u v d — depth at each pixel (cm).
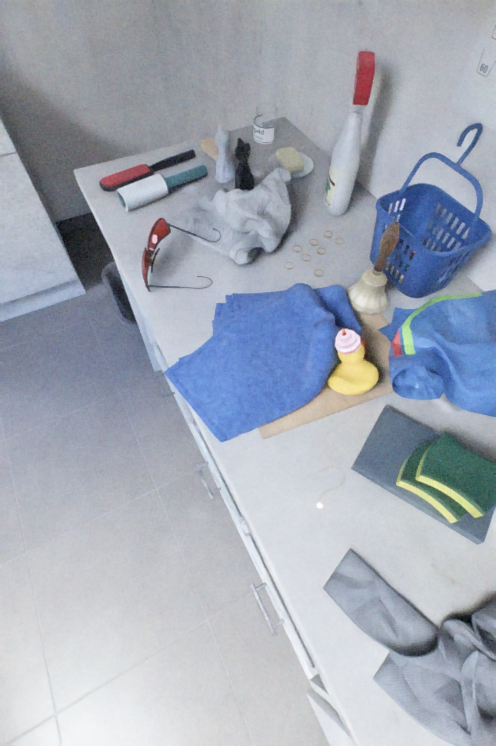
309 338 64.5
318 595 48.2
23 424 159.2
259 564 112.1
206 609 125.3
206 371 63.8
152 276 77.6
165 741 109.1
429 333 61.3
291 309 68.6
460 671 42.9
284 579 49.1
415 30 69.7
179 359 66.4
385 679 43.4
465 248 64.2
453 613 47.5
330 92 93.5
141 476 148.1
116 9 164.4
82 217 221.3
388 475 54.3
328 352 57.9
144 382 170.5
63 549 134.4
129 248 82.0
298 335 65.5
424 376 60.8
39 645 120.3
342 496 54.7
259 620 123.9
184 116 183.5
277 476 56.1
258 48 112.4
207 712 112.2
